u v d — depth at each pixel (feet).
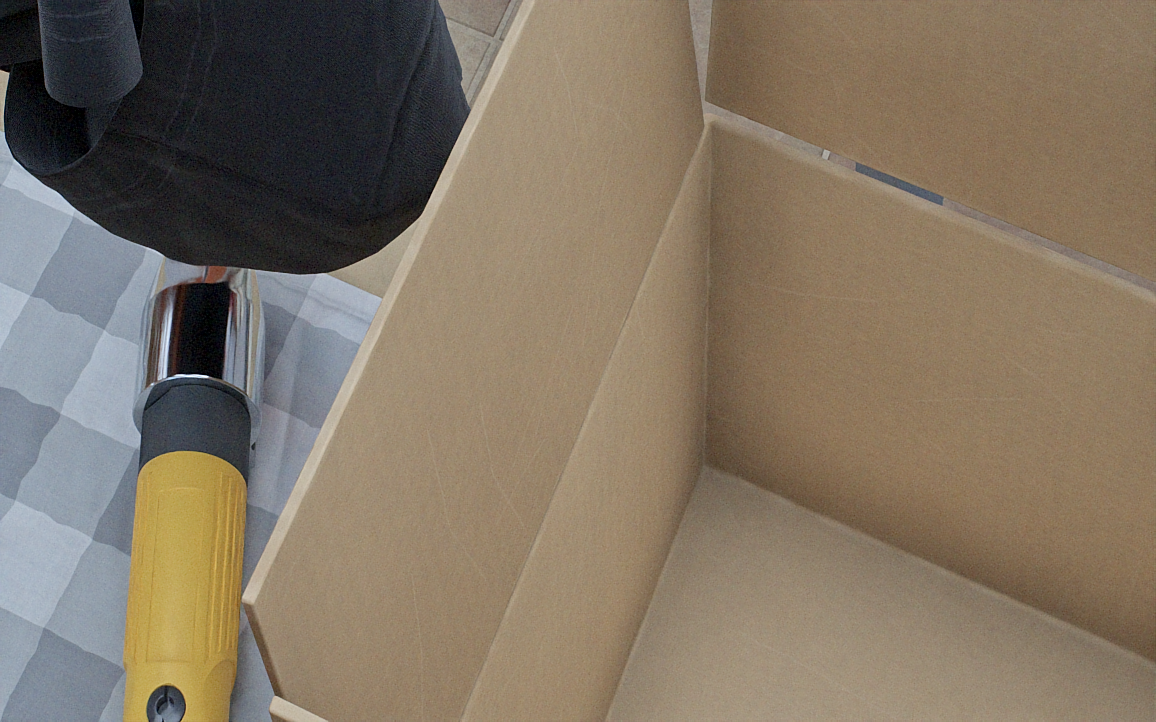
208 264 2.723
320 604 2.024
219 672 2.852
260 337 3.059
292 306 3.233
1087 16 2.405
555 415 2.419
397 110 2.579
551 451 2.426
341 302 3.234
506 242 2.236
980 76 2.494
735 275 2.822
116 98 2.372
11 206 3.320
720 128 2.675
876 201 2.639
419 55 2.576
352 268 3.265
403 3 2.536
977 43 2.475
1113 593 2.892
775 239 2.751
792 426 2.957
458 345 2.181
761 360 2.902
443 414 2.178
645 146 2.512
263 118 2.536
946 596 2.991
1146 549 2.814
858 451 2.932
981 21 2.460
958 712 2.918
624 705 2.931
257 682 2.973
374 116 2.564
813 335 2.830
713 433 3.037
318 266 2.687
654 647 2.967
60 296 3.248
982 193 2.570
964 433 2.824
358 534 2.065
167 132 2.550
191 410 2.961
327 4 2.484
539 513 2.427
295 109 2.533
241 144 2.554
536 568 2.452
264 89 2.516
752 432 3.000
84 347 3.209
